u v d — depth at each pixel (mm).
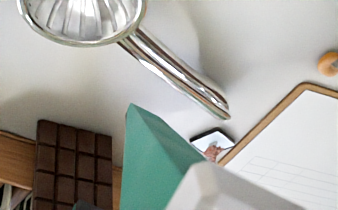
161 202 95
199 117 577
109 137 588
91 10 425
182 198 77
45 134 554
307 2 470
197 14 473
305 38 501
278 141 609
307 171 658
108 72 519
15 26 471
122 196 127
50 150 547
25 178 560
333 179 674
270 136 601
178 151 120
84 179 549
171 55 471
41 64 506
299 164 645
